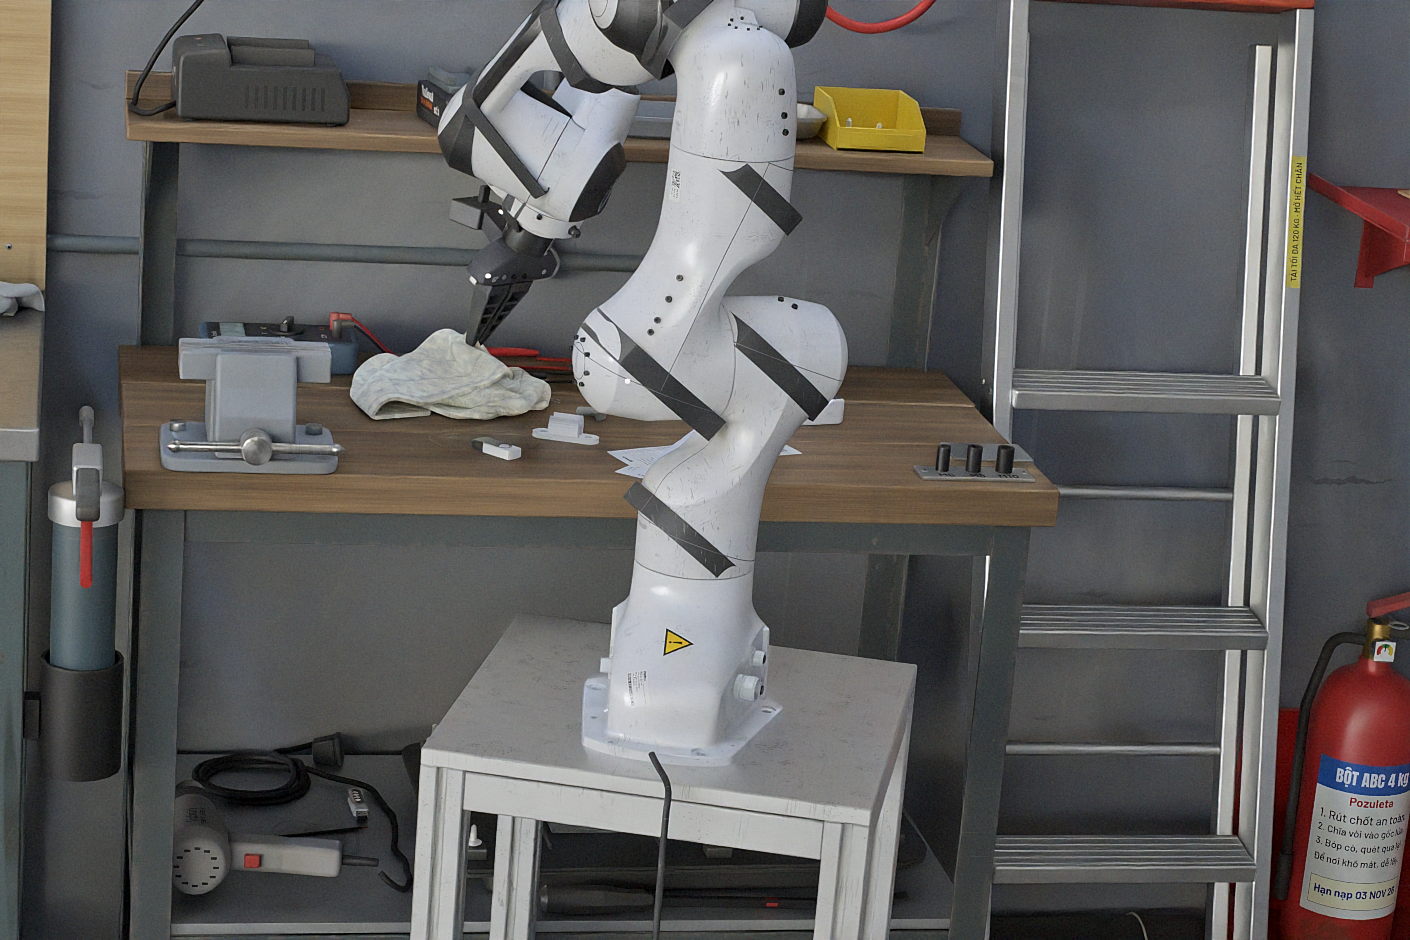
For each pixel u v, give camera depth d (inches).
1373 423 151.47
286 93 130.66
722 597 111.81
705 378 109.15
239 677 144.47
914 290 143.29
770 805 107.29
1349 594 153.91
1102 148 144.83
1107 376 141.28
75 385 139.09
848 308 144.78
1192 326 148.24
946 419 135.40
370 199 139.14
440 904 110.36
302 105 130.95
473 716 112.18
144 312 136.96
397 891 130.45
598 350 108.49
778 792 107.58
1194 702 154.04
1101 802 154.69
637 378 108.36
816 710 115.53
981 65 142.60
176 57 130.63
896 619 146.77
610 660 113.95
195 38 131.92
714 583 111.62
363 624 144.84
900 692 118.09
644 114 138.11
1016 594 128.03
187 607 143.03
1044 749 143.56
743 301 110.83
